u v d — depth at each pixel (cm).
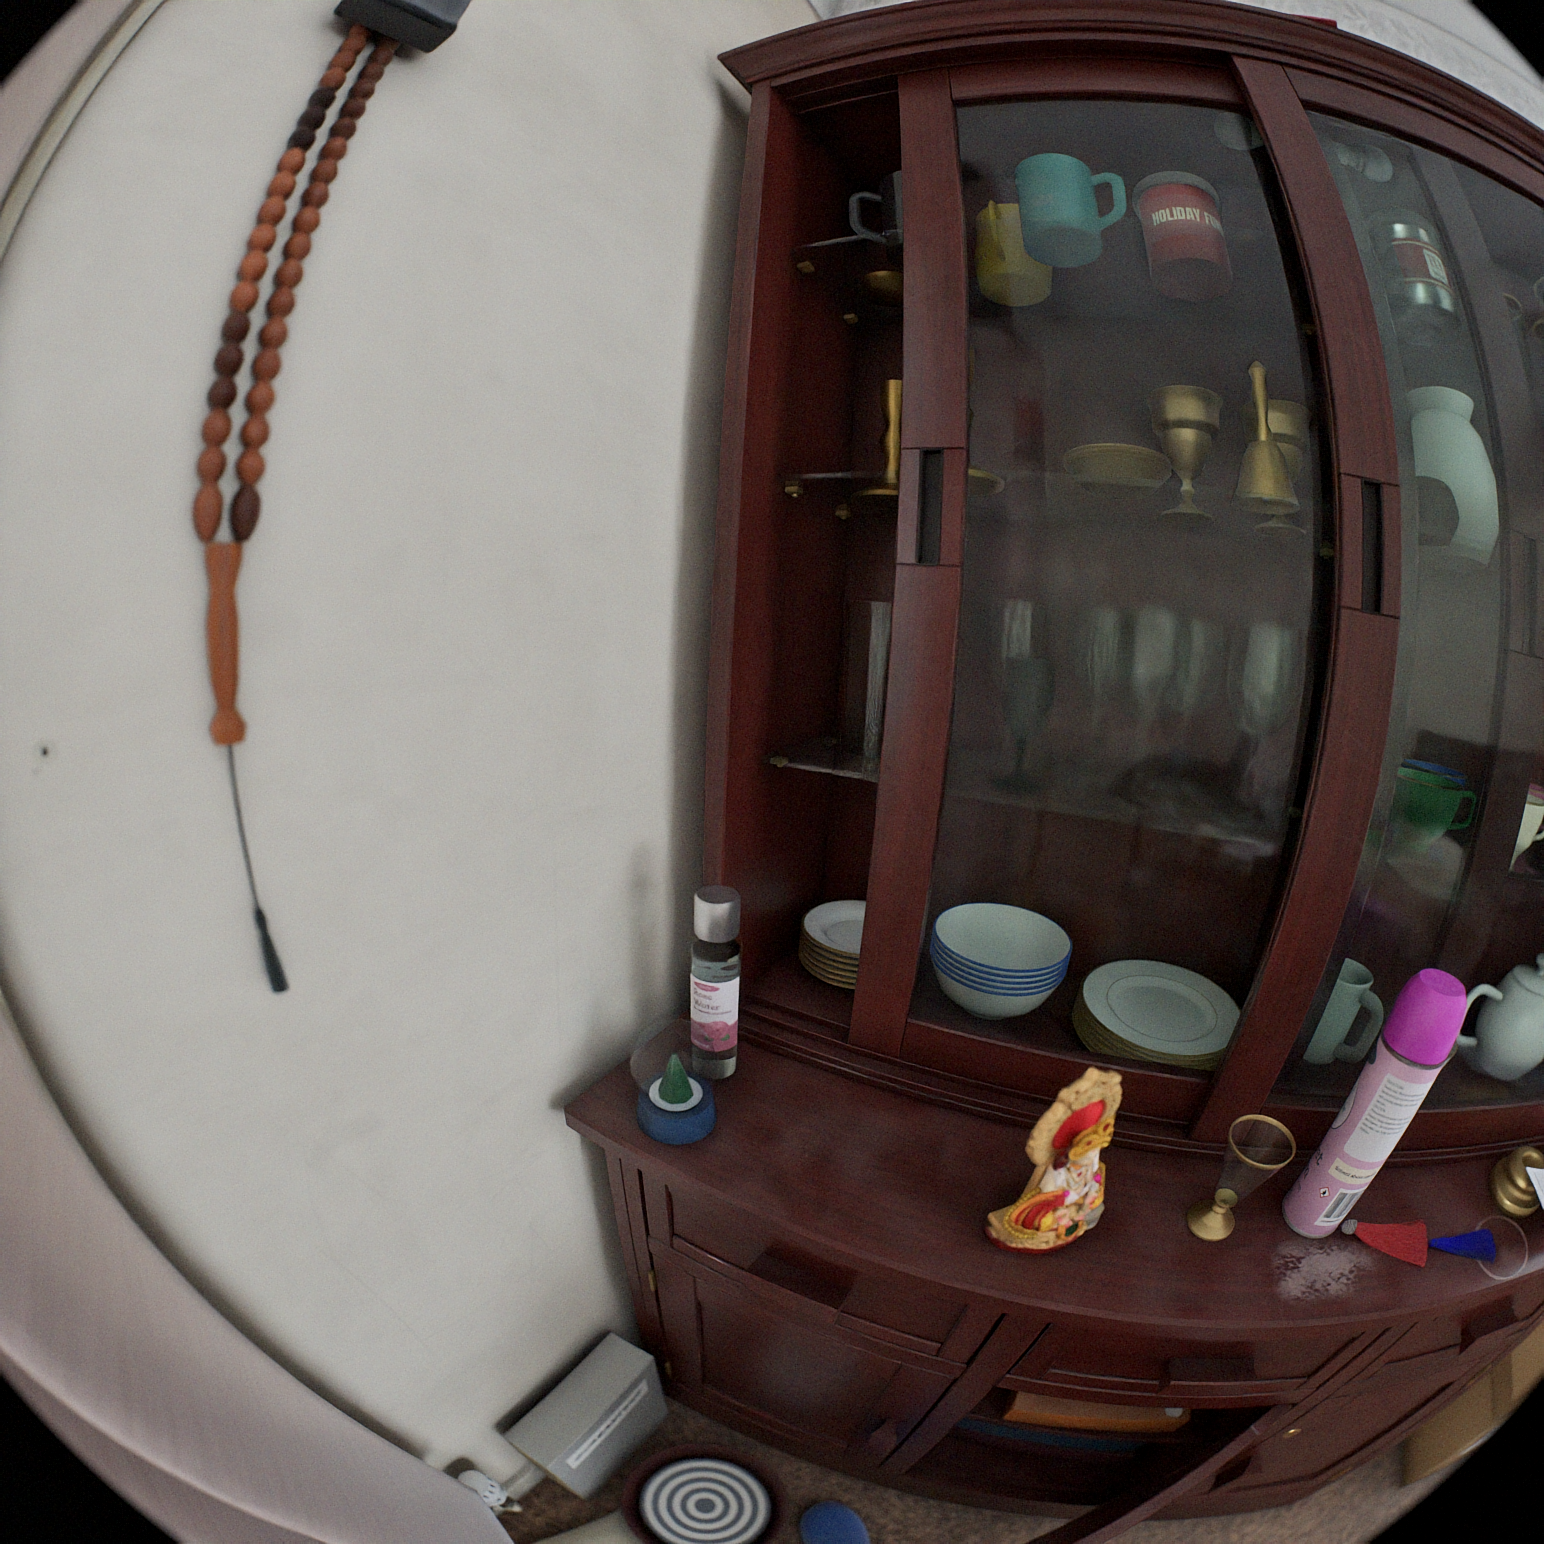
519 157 29.5
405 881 34.5
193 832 21.8
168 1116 18.0
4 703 11.7
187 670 21.0
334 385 24.9
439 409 31.5
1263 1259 24.4
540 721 43.9
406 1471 15.5
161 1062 18.5
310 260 20.7
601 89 32.5
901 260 50.7
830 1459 45.8
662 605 54.9
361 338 25.4
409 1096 34.3
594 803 50.3
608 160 36.4
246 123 12.6
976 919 67.6
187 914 21.3
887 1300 36.5
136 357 14.2
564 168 33.2
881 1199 38.4
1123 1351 26.6
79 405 12.3
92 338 11.5
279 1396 10.9
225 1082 22.0
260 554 23.7
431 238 26.7
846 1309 38.8
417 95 20.5
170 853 20.5
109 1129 14.2
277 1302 20.3
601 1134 44.0
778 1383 46.8
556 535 42.4
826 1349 40.5
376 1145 31.3
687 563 57.3
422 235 26.1
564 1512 33.2
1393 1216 21.4
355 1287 26.8
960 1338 33.1
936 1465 40.9
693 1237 46.1
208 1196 18.8
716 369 56.0
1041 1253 31.4
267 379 20.5
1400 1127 21.4
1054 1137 32.5
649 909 59.0
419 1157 34.6
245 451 20.7
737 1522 34.3
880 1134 45.6
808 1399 45.1
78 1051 13.8
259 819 25.4
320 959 28.8
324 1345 22.2
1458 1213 16.6
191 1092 19.8
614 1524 31.3
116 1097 15.3
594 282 39.6
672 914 62.8
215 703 22.6
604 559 47.4
